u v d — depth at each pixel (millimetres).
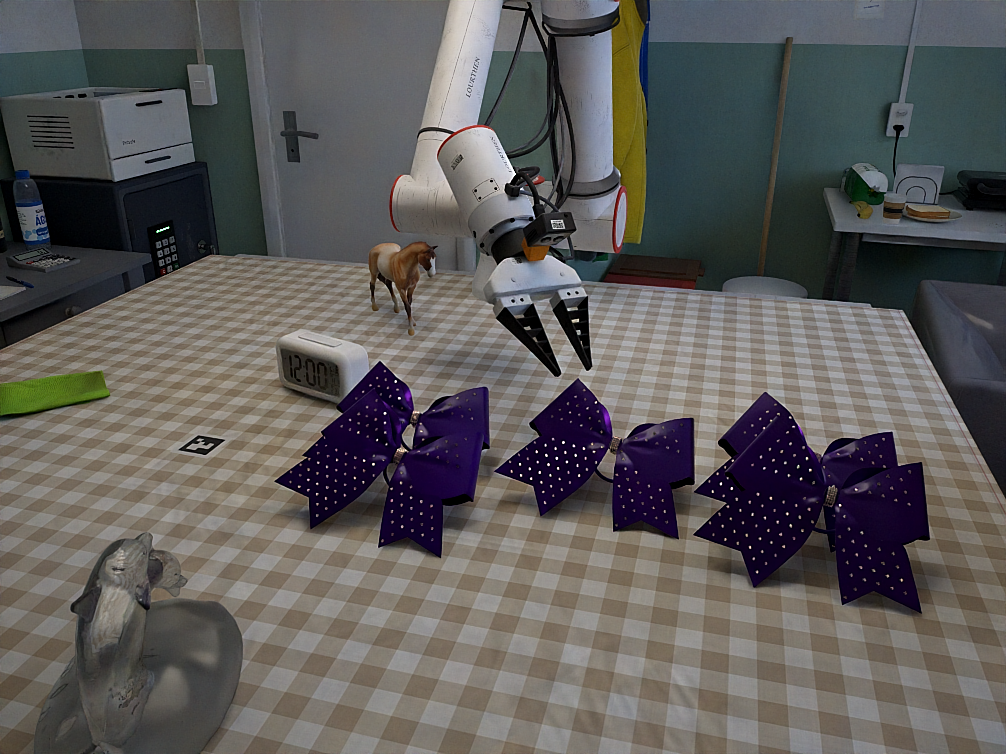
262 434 1011
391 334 1329
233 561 774
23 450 972
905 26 2818
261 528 824
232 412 1067
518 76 2172
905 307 3183
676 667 647
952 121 2889
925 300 1918
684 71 3087
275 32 2318
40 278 1978
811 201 3134
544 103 2180
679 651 664
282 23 2302
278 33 2317
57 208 2253
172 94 2374
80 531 818
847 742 578
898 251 3111
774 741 580
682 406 1083
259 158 2473
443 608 713
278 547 795
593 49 1196
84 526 827
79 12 2481
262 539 807
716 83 3070
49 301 1875
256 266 1694
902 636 678
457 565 769
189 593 730
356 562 773
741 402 1094
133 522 833
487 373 1184
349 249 2522
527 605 716
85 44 2518
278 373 1184
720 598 724
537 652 663
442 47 1139
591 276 2730
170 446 982
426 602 720
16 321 1838
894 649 664
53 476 917
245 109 2445
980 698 615
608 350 1265
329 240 2530
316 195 2483
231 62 2398
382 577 752
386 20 2213
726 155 3160
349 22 2245
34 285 1925
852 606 714
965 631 683
